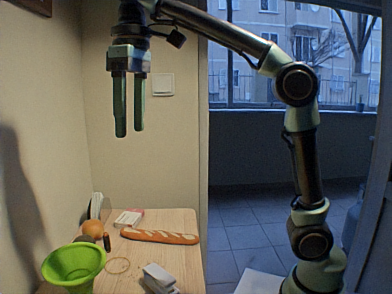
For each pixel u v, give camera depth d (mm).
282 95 314
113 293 473
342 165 2818
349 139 2741
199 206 984
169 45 821
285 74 306
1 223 395
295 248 352
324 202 348
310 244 342
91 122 870
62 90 679
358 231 1210
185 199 959
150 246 652
